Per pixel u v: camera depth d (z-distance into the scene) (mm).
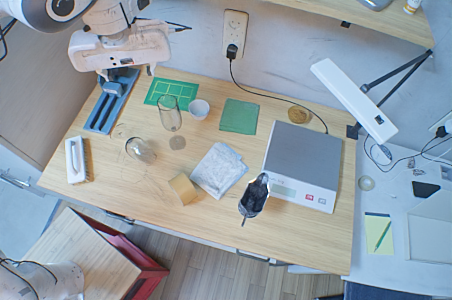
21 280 471
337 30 667
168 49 483
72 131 810
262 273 1418
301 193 736
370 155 976
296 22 682
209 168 760
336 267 667
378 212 870
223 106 892
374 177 933
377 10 472
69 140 722
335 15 472
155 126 838
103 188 730
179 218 705
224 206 728
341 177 793
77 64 461
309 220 724
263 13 685
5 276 446
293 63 813
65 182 729
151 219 699
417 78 717
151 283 1228
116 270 795
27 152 705
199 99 830
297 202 730
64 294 671
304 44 738
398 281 762
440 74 675
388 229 834
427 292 745
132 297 1175
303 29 695
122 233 1409
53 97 759
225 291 1363
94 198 714
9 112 606
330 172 755
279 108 903
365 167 950
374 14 470
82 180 703
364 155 975
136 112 859
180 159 788
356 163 956
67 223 851
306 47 746
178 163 781
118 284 776
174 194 736
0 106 572
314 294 1377
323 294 1379
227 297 1350
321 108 916
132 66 955
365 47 686
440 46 601
